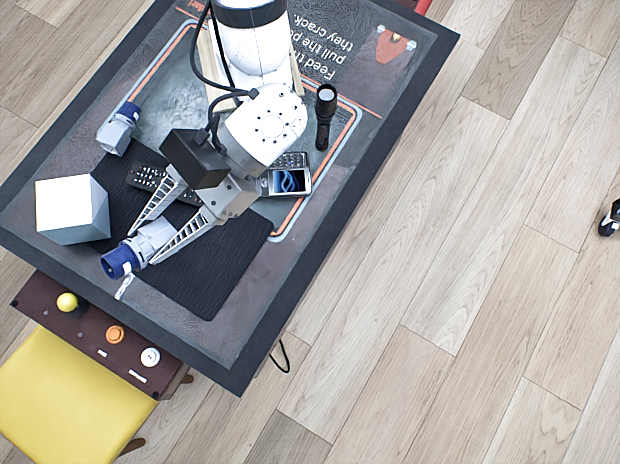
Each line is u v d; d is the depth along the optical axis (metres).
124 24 1.850
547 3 1.901
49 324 0.974
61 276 0.945
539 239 1.648
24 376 1.074
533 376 1.529
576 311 1.585
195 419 1.482
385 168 1.709
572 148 1.739
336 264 1.616
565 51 1.844
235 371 0.902
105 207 0.954
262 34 0.566
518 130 1.755
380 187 1.690
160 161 1.002
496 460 1.464
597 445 1.479
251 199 0.671
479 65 1.824
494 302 1.589
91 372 1.078
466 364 1.536
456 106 1.777
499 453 1.469
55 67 1.797
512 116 1.771
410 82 1.068
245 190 0.637
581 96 1.795
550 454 1.470
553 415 1.500
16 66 1.796
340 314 1.572
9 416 1.052
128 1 1.878
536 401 1.510
